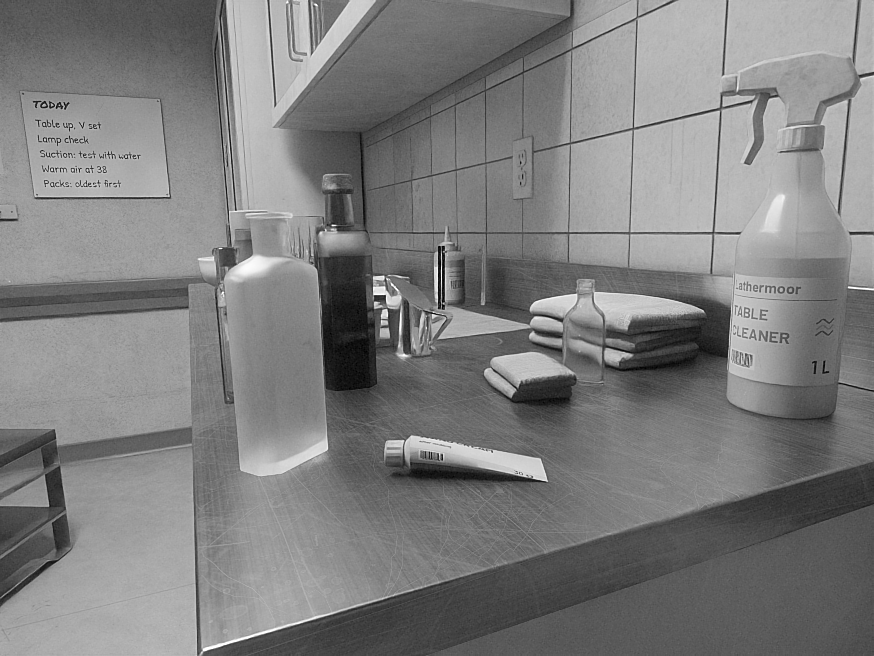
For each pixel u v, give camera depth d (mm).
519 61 1088
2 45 2399
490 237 1254
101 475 2588
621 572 318
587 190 938
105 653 1489
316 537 315
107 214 2640
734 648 385
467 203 1341
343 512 342
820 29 581
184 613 1637
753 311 487
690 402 532
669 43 758
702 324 690
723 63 689
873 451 412
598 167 909
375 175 1959
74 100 2515
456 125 1357
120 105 2586
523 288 1117
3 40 2398
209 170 2782
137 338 2766
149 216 2709
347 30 1009
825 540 408
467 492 363
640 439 445
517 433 464
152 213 2712
